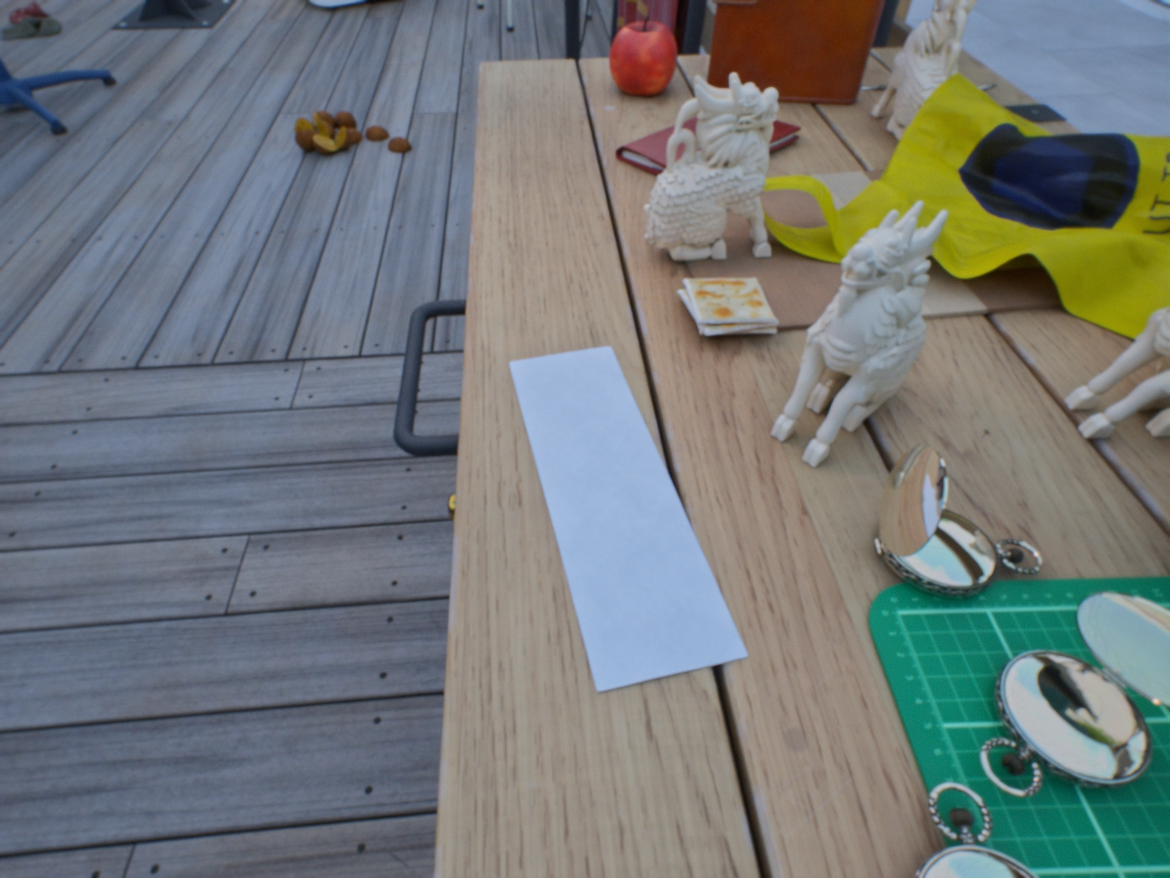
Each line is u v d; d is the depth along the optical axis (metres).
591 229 0.538
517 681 0.283
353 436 1.221
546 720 0.272
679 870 0.237
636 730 0.269
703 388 0.409
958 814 0.237
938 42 0.590
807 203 0.558
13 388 1.311
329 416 1.257
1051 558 0.325
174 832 0.786
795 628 0.300
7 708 0.886
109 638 0.953
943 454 0.371
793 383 0.411
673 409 0.396
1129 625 0.254
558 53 2.638
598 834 0.244
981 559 0.309
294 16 2.966
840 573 0.319
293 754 0.844
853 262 0.308
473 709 0.275
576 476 0.360
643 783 0.256
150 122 2.182
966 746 0.263
